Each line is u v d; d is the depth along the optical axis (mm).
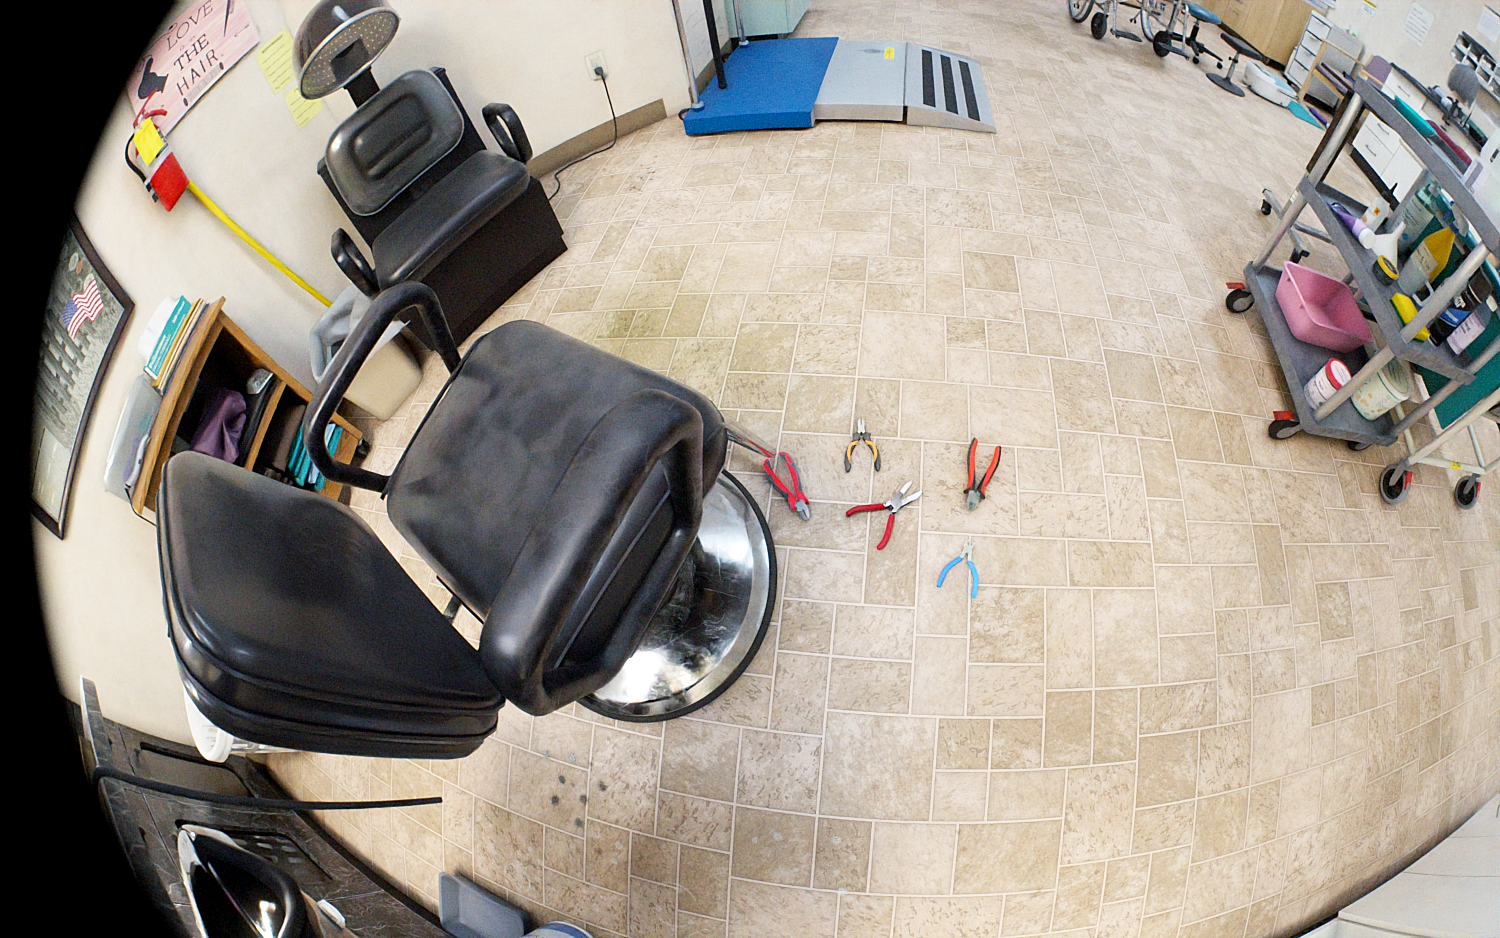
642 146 1663
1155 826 759
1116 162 1600
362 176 861
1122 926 670
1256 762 788
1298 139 1988
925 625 949
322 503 397
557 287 1340
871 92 1624
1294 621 911
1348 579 940
